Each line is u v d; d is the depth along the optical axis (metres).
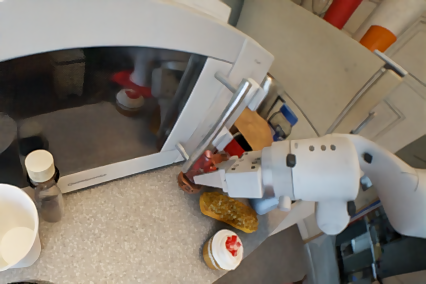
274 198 0.225
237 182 0.180
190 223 0.281
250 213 0.249
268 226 0.270
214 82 0.152
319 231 0.783
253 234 0.265
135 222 0.285
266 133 0.264
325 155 0.059
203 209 0.281
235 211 0.254
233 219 0.254
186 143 0.269
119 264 0.258
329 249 0.883
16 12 0.070
